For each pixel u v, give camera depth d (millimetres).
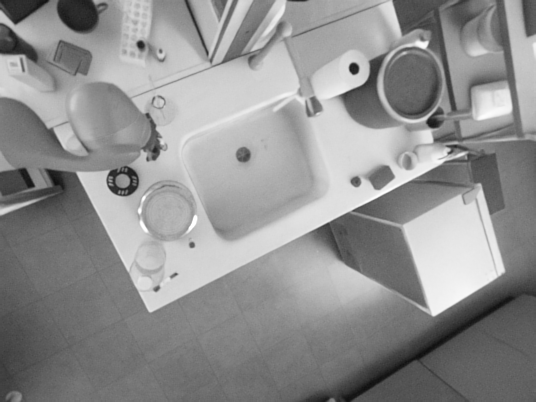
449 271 1596
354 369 2530
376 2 1317
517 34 1569
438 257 1572
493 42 1740
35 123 638
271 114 1459
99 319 2028
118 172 1135
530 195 2808
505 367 2200
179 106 1170
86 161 653
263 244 1298
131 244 1173
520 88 1605
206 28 1057
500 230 2763
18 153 619
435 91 1140
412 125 1355
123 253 1169
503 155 2695
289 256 2305
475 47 1845
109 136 649
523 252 2850
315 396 2466
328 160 1331
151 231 1047
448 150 1296
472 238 1613
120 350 2077
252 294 2263
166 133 1168
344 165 1353
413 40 1221
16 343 1925
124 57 1042
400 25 2351
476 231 1615
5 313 1896
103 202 1137
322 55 1285
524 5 1553
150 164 1164
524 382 2068
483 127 2003
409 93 1116
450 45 1889
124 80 1117
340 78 1073
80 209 1942
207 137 1396
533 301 2605
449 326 2724
